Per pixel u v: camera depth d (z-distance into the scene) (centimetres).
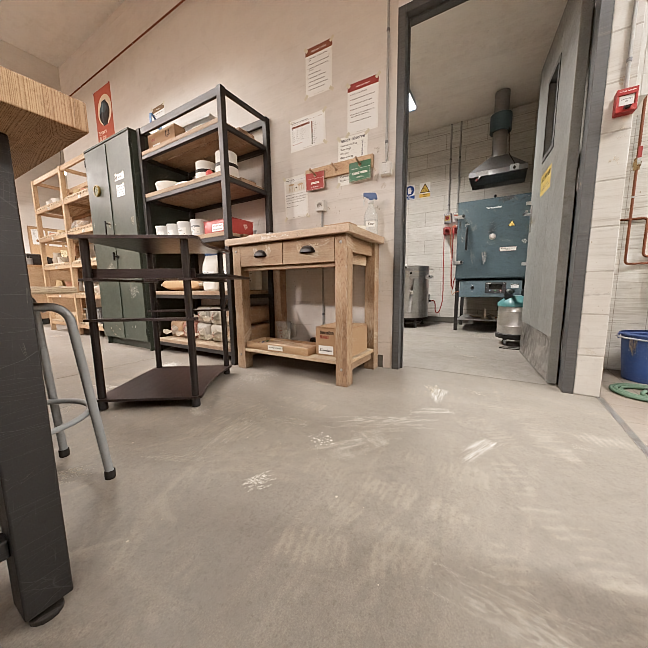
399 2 163.0
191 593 51.8
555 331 153.5
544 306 168.8
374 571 55.4
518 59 279.2
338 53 184.3
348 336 153.6
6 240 40.6
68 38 332.4
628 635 45.0
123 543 62.1
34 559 45.1
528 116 349.3
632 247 173.0
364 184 185.7
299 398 141.5
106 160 247.1
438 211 412.5
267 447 98.5
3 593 52.2
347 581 53.6
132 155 230.8
